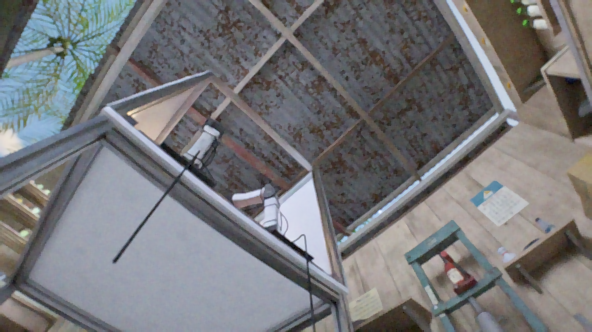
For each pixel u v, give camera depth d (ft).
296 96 7.391
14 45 6.143
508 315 4.076
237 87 6.987
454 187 7.053
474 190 6.454
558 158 5.125
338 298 2.612
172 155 2.247
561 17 1.736
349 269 8.081
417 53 7.065
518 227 4.958
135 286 2.726
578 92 3.094
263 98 7.385
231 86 7.118
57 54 22.570
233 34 6.530
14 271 2.472
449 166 8.051
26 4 5.827
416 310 5.088
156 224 2.344
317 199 4.629
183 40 6.484
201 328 3.060
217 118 7.530
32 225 4.682
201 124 7.082
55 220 2.192
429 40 6.899
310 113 7.663
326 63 7.011
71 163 1.911
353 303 6.991
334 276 2.848
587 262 3.633
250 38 6.598
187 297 2.792
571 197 4.450
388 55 7.027
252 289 2.727
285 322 2.958
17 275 2.546
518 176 5.677
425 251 5.312
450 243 5.100
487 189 6.138
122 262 2.564
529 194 5.196
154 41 6.415
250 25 6.446
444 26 6.698
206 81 4.517
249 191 8.839
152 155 2.025
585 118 3.258
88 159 1.898
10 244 4.197
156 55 6.577
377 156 8.491
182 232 2.383
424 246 5.418
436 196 7.368
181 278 2.655
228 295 2.771
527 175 5.503
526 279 4.078
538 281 4.053
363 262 7.837
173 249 2.476
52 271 2.655
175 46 6.538
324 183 8.881
